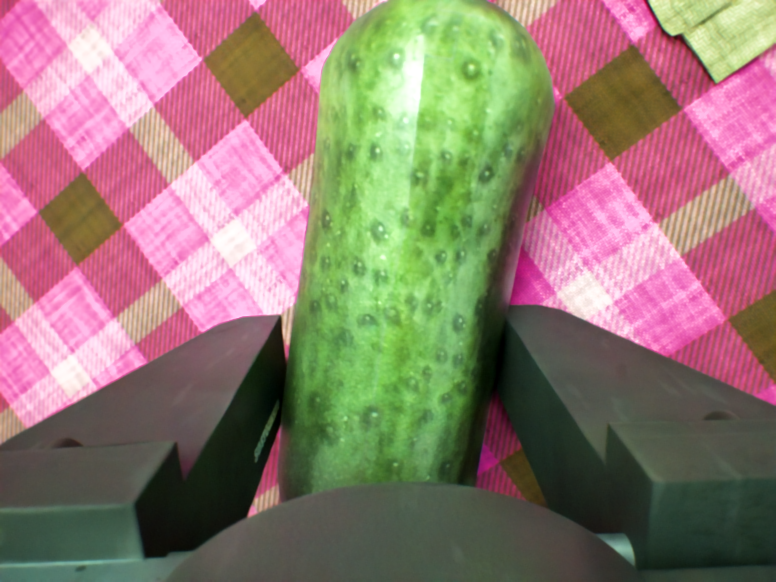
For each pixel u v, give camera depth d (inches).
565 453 3.55
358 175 4.41
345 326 4.55
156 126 6.67
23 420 7.48
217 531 3.38
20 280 7.23
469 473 5.20
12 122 6.99
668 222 5.84
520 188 4.67
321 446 4.74
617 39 5.71
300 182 6.45
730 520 2.39
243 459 4.01
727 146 5.66
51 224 7.06
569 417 3.43
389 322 4.41
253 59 6.38
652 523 2.39
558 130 5.91
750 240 5.73
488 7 4.33
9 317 7.33
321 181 4.78
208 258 6.76
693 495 2.35
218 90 6.49
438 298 4.42
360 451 4.62
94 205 6.93
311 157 6.40
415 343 4.45
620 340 4.55
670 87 5.68
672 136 5.73
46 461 2.69
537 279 6.13
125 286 6.99
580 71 5.81
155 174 6.74
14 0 6.79
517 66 4.22
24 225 7.13
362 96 4.28
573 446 3.38
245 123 6.48
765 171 5.63
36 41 6.80
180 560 2.39
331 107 4.57
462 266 4.47
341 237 4.55
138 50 6.59
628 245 5.93
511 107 4.26
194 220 6.73
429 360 4.50
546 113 4.65
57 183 6.98
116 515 2.35
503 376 5.47
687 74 5.64
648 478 2.38
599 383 3.80
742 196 5.69
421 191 4.23
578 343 4.52
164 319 6.95
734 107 5.61
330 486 4.70
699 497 2.35
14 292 7.27
